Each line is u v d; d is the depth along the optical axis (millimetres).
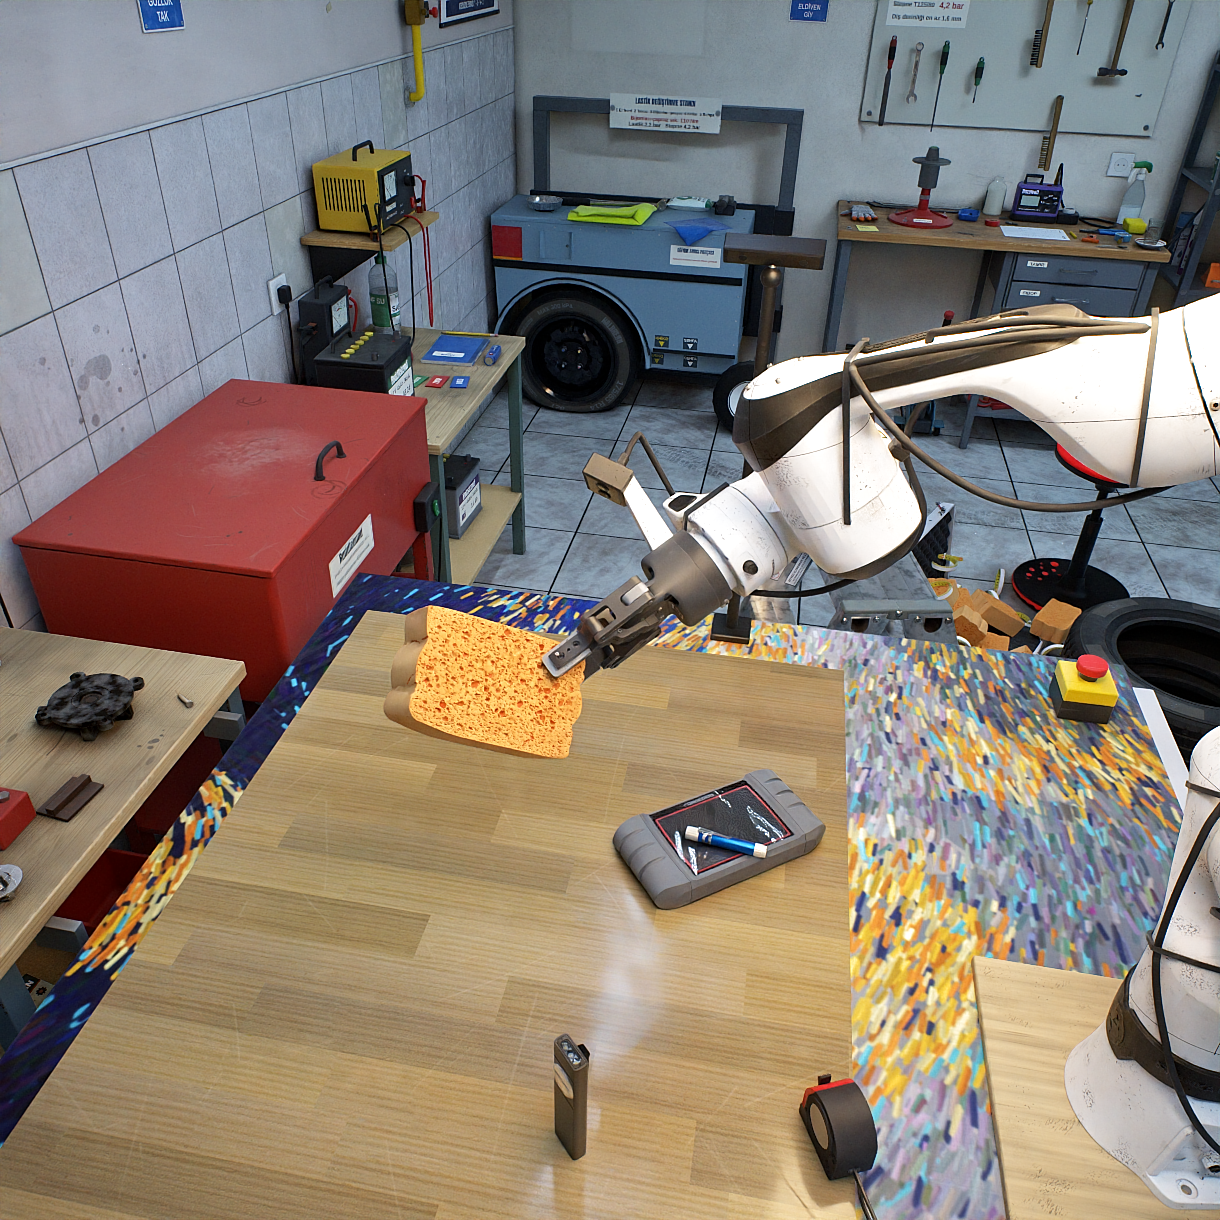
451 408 2605
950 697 1451
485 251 4199
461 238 3885
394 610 1602
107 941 1073
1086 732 1393
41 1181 868
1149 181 4047
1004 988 1035
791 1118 929
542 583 3310
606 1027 1002
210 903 1117
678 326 4174
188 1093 936
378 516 2061
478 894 1136
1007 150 4084
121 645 1644
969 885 1163
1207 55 3786
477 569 2921
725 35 4056
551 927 1100
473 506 3139
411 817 1231
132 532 1725
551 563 3415
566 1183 876
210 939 1078
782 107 4158
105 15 1829
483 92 3920
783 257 1238
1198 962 790
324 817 1228
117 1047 972
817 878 1166
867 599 1891
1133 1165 881
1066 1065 963
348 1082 948
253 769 1296
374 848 1189
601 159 4405
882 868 1182
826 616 3187
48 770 1401
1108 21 3775
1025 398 664
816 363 749
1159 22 3747
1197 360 606
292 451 2003
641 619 854
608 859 1183
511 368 3086
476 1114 925
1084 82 3894
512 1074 958
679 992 1037
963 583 3368
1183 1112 836
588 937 1091
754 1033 1000
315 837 1201
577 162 4431
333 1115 922
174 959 1056
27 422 1767
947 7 3847
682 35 4086
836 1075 965
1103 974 1067
